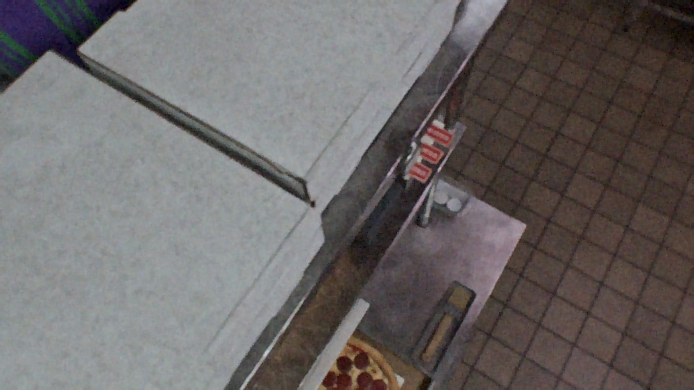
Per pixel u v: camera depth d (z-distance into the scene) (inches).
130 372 16.69
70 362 16.92
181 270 18.13
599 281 88.38
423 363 51.60
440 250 56.78
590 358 83.02
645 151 98.90
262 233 18.60
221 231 18.71
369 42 22.26
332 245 22.38
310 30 22.71
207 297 17.66
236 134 20.51
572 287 88.15
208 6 23.63
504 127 102.70
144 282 18.00
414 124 24.89
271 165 20.11
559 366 82.71
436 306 54.12
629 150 99.15
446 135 38.07
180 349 16.94
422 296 54.65
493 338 85.07
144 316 17.47
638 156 98.50
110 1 40.85
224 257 18.26
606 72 107.39
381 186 23.59
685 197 94.39
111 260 18.41
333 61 21.89
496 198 96.05
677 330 84.29
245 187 19.45
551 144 100.52
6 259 18.62
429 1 23.13
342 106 20.86
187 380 16.50
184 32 23.00
